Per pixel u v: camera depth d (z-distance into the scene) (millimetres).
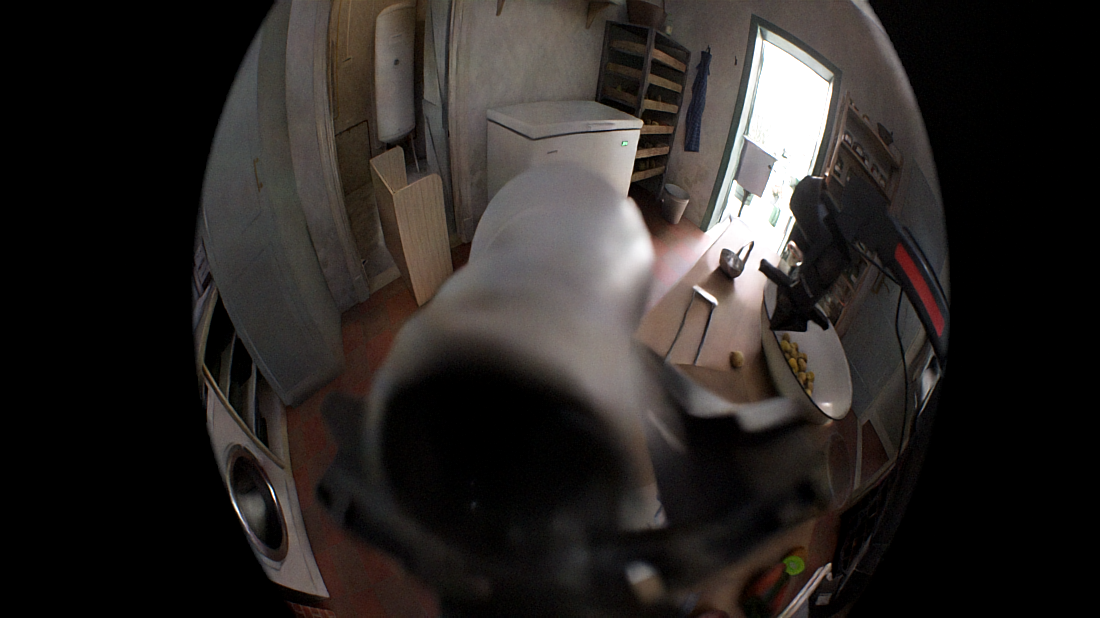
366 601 366
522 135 1239
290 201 615
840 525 562
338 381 1013
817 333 479
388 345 1255
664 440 89
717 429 59
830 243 188
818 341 472
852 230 148
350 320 1285
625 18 1704
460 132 1434
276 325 567
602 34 1690
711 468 59
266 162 322
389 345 1257
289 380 688
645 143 2374
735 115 1820
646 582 220
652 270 2000
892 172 527
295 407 771
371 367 1140
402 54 1663
